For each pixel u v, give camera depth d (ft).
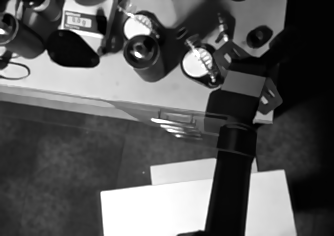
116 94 2.415
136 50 1.988
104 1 2.433
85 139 5.294
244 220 0.969
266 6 2.340
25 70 2.577
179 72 2.363
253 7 2.355
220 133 1.172
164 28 2.443
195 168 4.877
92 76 2.473
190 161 4.907
